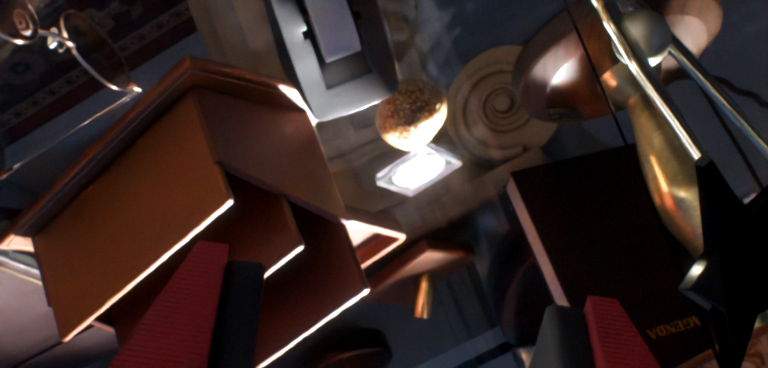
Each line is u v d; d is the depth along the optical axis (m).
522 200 1.004
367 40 0.680
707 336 0.302
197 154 0.728
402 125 0.806
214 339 0.059
